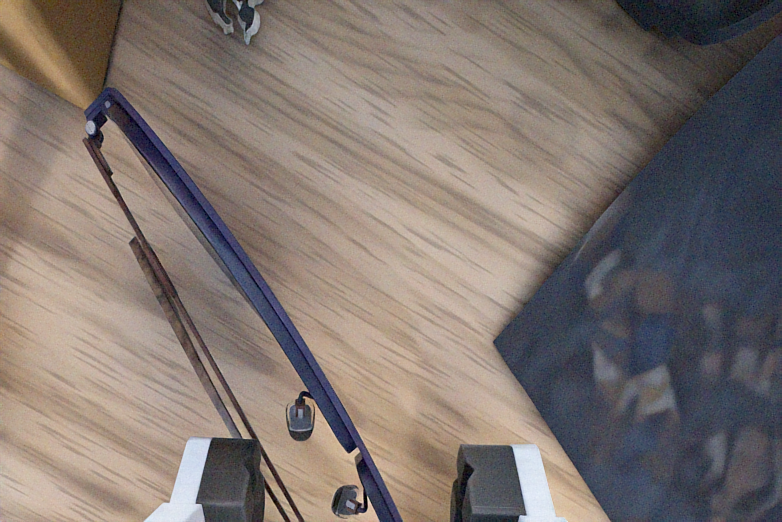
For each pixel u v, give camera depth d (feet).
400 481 0.506
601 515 0.513
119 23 0.447
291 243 0.474
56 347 0.484
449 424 0.499
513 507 0.310
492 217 0.473
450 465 0.504
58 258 0.473
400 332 0.486
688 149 0.438
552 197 0.471
